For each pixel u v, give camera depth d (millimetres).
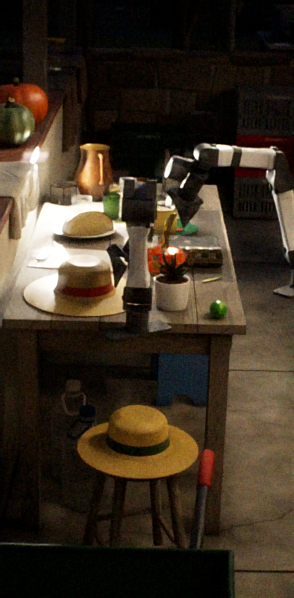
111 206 4447
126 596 2353
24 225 3718
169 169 3328
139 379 4682
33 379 3343
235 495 3780
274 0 18668
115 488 3053
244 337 5166
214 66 7237
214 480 3462
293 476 3916
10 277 3663
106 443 3101
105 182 4461
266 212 7085
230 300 3436
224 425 3395
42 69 5102
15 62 7217
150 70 7239
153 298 3433
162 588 2357
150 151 7420
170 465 3023
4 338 3546
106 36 16634
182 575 2361
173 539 3216
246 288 5823
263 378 4725
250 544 3487
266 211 7241
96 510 3253
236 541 3502
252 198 7054
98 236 3964
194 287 3546
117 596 2353
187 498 3753
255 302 5623
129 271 3071
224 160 3328
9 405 3722
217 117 7339
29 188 3889
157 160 7271
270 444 4147
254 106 6852
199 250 3713
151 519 3617
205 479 2761
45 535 3504
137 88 7289
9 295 3649
